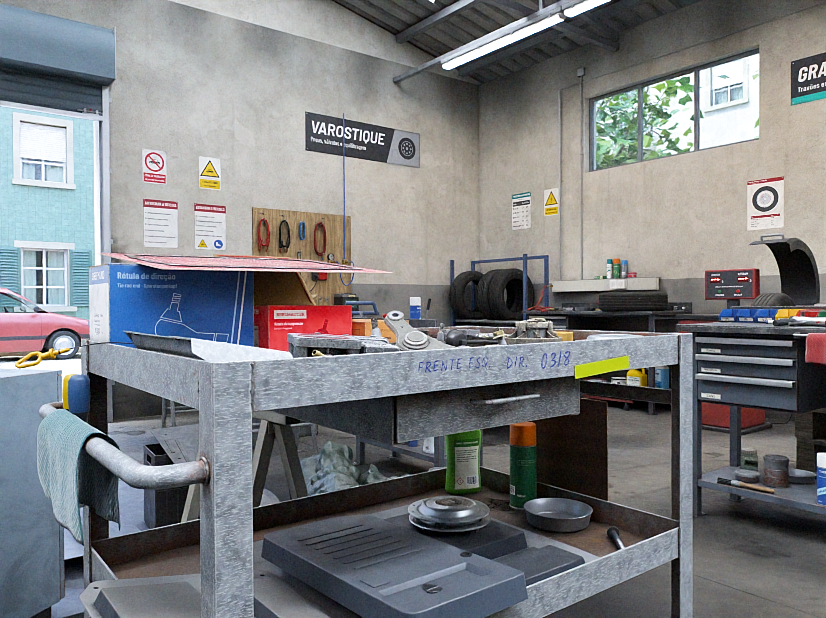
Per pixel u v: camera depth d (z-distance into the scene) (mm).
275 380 754
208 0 6121
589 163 7038
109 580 1037
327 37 6901
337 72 6978
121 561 1254
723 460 4085
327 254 6897
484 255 8200
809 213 5273
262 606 971
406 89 7542
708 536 2764
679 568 1280
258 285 1453
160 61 5858
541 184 7461
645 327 6443
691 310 6061
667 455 4226
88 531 1186
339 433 5000
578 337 1508
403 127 7519
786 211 5409
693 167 6036
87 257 16429
